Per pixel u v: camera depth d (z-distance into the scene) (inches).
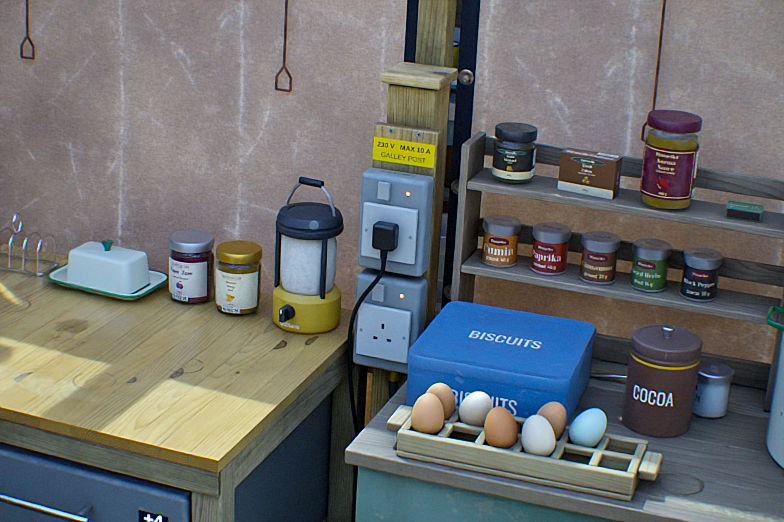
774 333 85.49
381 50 89.01
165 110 95.57
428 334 80.10
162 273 95.09
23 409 75.97
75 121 98.34
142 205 98.41
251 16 91.37
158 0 93.34
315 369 83.32
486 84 87.25
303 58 91.00
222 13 92.01
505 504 72.24
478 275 91.20
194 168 96.10
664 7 81.61
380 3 88.11
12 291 92.13
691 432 77.64
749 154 82.86
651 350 75.51
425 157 83.61
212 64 93.33
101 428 74.48
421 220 83.17
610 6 83.13
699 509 69.40
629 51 83.55
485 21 86.08
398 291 84.99
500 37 86.06
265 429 78.39
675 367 75.46
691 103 83.17
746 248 84.59
